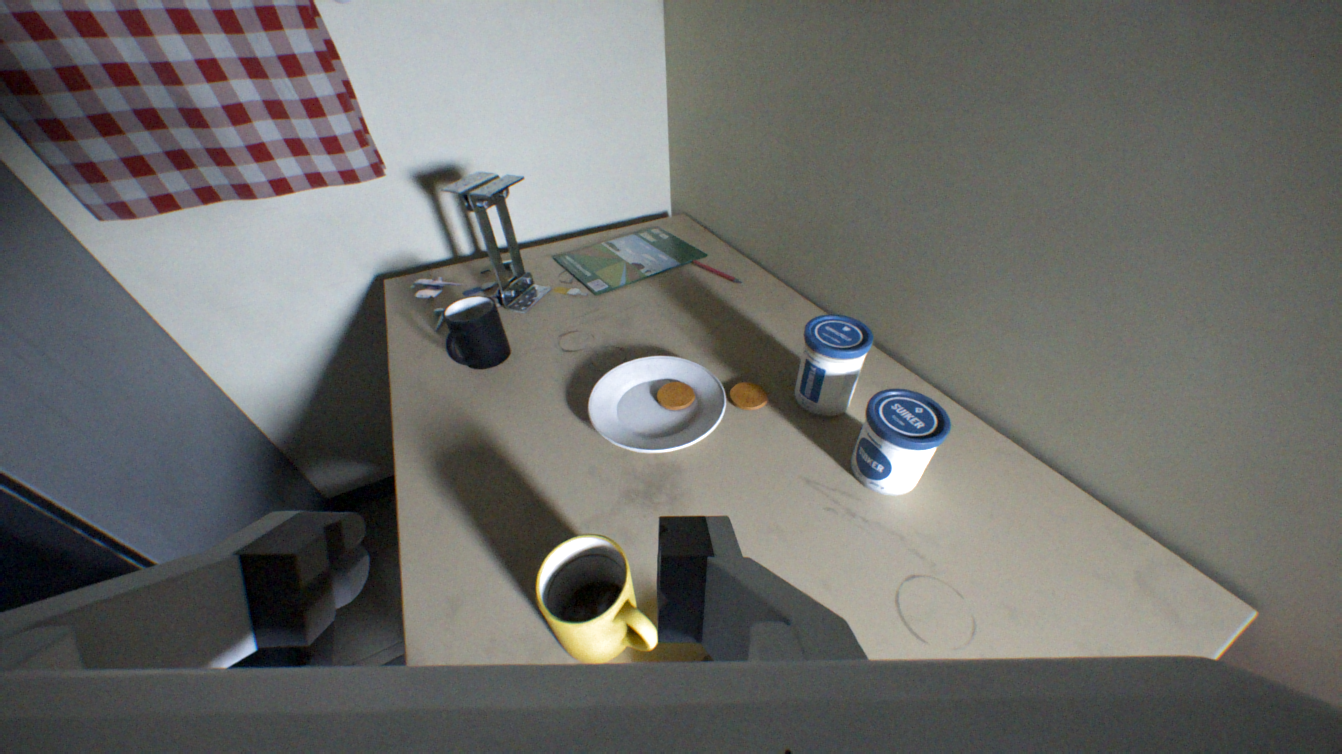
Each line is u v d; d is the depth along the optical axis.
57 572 0.647
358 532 0.089
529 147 1.054
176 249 0.872
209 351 0.994
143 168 0.737
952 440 0.606
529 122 1.024
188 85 0.695
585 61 1.006
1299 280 0.357
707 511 0.532
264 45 0.714
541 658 0.418
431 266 1.105
